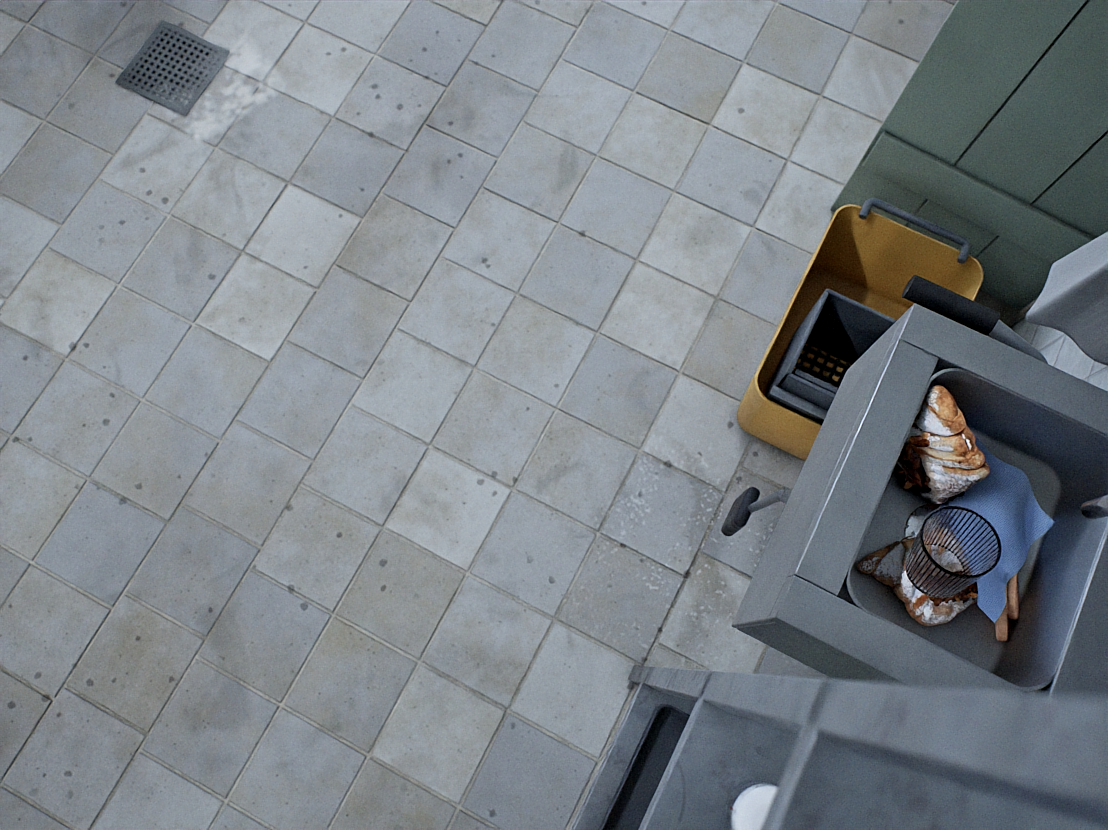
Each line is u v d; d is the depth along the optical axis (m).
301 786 1.660
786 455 1.833
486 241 1.965
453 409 1.863
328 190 1.997
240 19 2.121
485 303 1.924
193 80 2.070
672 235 1.970
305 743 1.680
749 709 0.642
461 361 1.892
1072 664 0.892
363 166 2.014
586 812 1.371
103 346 1.896
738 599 1.754
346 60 2.091
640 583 1.762
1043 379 0.974
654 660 1.722
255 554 1.777
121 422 1.850
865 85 2.075
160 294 1.929
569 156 2.022
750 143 2.036
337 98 2.063
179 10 2.132
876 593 1.037
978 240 1.787
